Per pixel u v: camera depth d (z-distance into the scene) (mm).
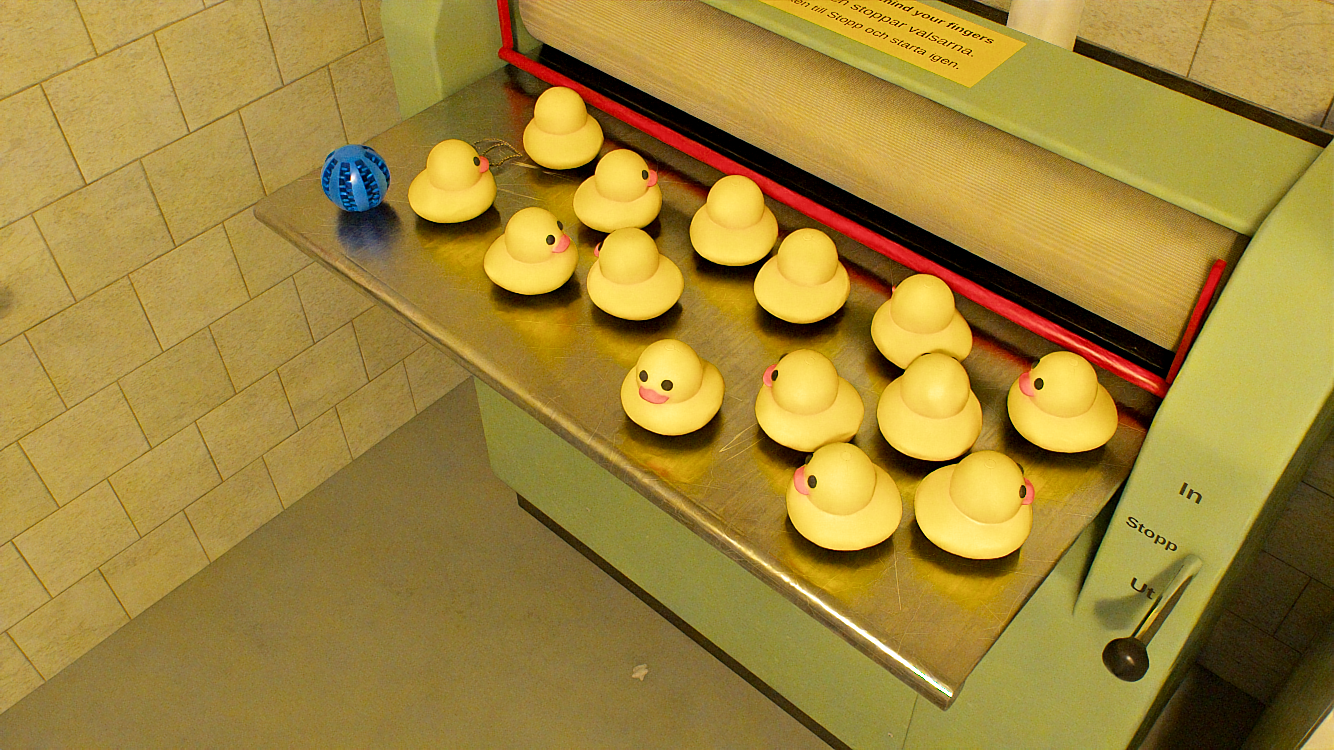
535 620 1911
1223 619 1746
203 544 1963
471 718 1791
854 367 1047
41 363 1566
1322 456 1471
